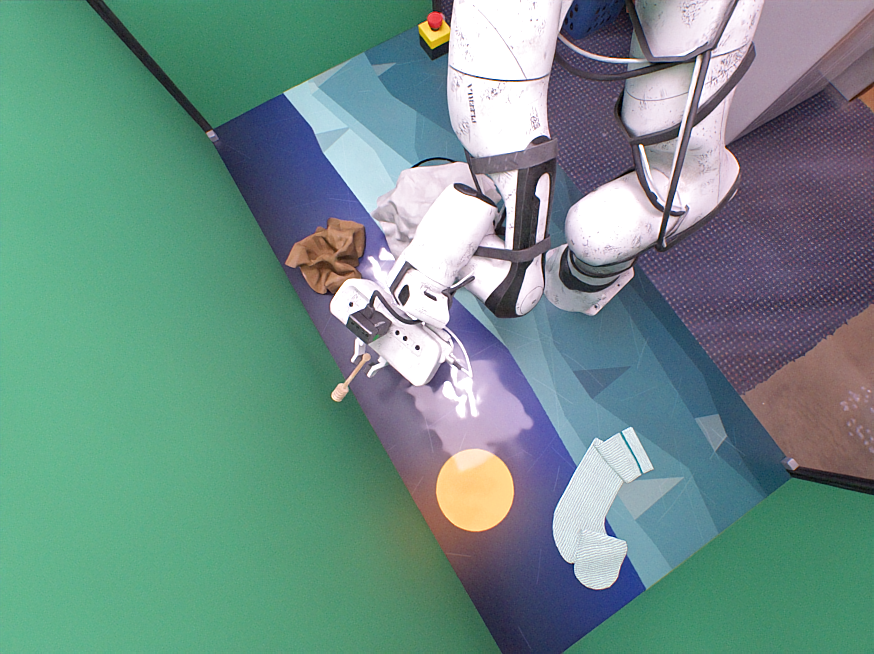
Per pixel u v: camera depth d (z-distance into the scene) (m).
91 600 0.145
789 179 1.733
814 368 1.548
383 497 0.567
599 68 1.875
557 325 0.807
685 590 0.642
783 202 1.708
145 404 0.231
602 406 0.770
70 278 0.232
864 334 1.577
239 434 0.309
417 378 0.509
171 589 0.178
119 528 0.172
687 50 0.319
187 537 0.204
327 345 0.803
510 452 0.753
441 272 0.473
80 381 0.197
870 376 1.539
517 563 0.710
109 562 0.160
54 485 0.157
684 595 0.634
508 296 0.485
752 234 1.675
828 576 0.516
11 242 0.205
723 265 1.645
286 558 0.273
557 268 0.748
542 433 0.760
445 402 0.775
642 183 0.411
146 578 0.170
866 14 1.133
